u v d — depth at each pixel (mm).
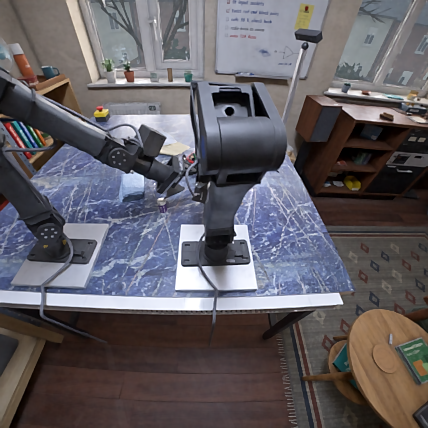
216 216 354
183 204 682
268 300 470
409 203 2010
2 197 1192
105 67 1503
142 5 1340
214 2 1218
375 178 1779
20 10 1207
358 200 2010
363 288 1344
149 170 511
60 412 861
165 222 626
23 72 1229
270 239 592
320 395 937
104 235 570
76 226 583
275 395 944
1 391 761
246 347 1100
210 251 478
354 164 1764
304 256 553
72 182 751
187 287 470
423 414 519
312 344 1105
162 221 628
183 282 478
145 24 1427
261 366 1035
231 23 1296
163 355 1061
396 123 1353
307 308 480
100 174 789
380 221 1810
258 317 1218
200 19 1409
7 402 738
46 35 1324
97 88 1622
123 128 1087
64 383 941
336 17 1252
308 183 2081
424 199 2069
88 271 486
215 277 489
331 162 1667
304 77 1545
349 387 805
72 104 1575
